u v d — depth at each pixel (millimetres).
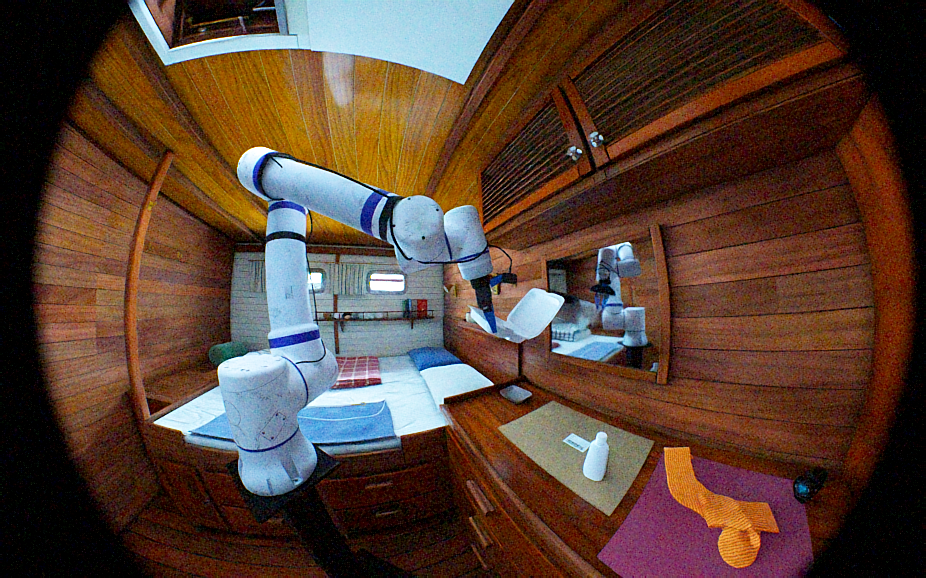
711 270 268
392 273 1938
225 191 541
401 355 1897
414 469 576
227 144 326
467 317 1324
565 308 711
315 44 193
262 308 1223
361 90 411
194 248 571
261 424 171
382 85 416
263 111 311
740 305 198
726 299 231
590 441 383
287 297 362
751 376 145
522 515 200
